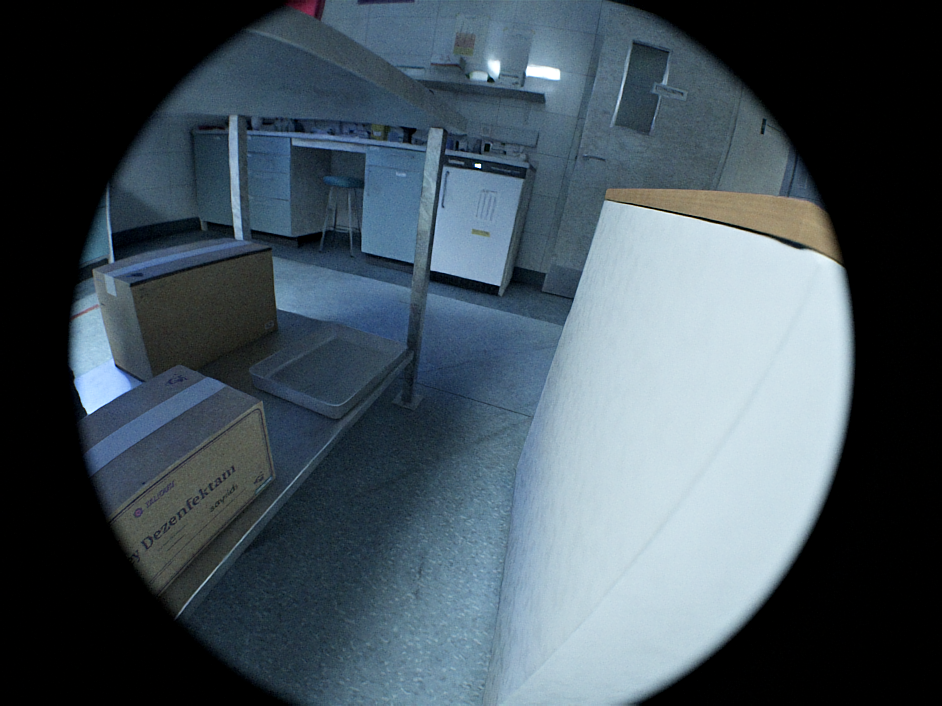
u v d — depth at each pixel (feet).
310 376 2.936
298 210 8.897
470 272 8.042
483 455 3.450
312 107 2.327
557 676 1.047
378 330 5.562
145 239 8.194
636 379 0.982
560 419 1.905
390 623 1.980
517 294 8.627
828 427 0.471
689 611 0.745
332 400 2.704
